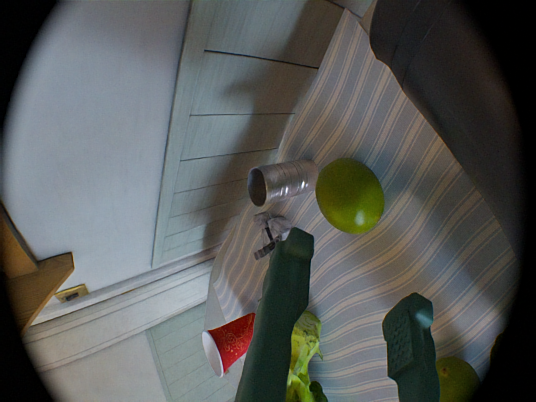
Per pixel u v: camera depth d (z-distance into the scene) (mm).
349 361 302
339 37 237
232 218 787
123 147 345
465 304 182
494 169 98
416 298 132
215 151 459
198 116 368
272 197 252
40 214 348
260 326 102
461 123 106
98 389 1361
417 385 104
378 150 227
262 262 434
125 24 221
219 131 419
